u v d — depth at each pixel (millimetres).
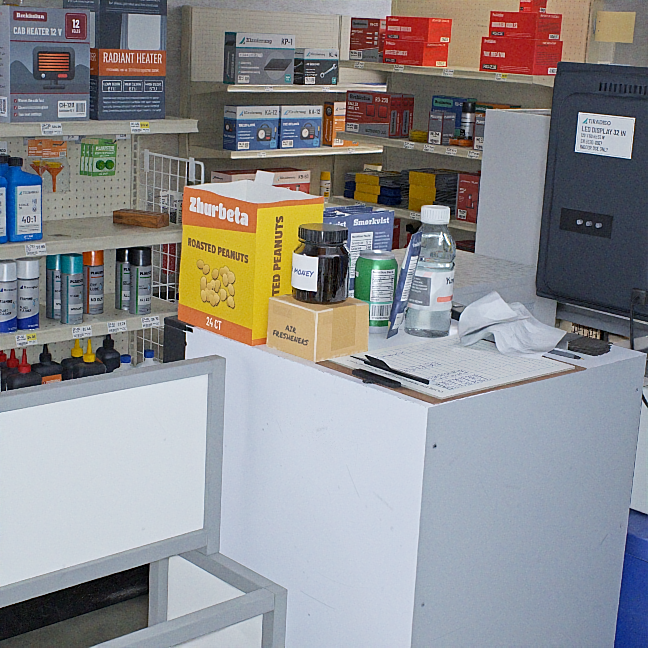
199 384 1790
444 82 6283
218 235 1865
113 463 1715
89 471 1691
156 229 3803
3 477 1601
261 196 1973
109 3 3524
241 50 7320
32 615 3663
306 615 1811
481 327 1865
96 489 1705
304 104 7824
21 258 3535
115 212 3866
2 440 1589
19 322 3546
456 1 6164
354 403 1681
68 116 3492
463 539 1690
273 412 1810
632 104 2115
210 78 7622
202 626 1664
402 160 6559
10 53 3321
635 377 1901
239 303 1845
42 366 3694
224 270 1863
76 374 3715
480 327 1863
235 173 7507
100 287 3769
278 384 1794
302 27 8032
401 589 1658
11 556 1634
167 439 1771
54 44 3414
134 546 1770
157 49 3668
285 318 1797
